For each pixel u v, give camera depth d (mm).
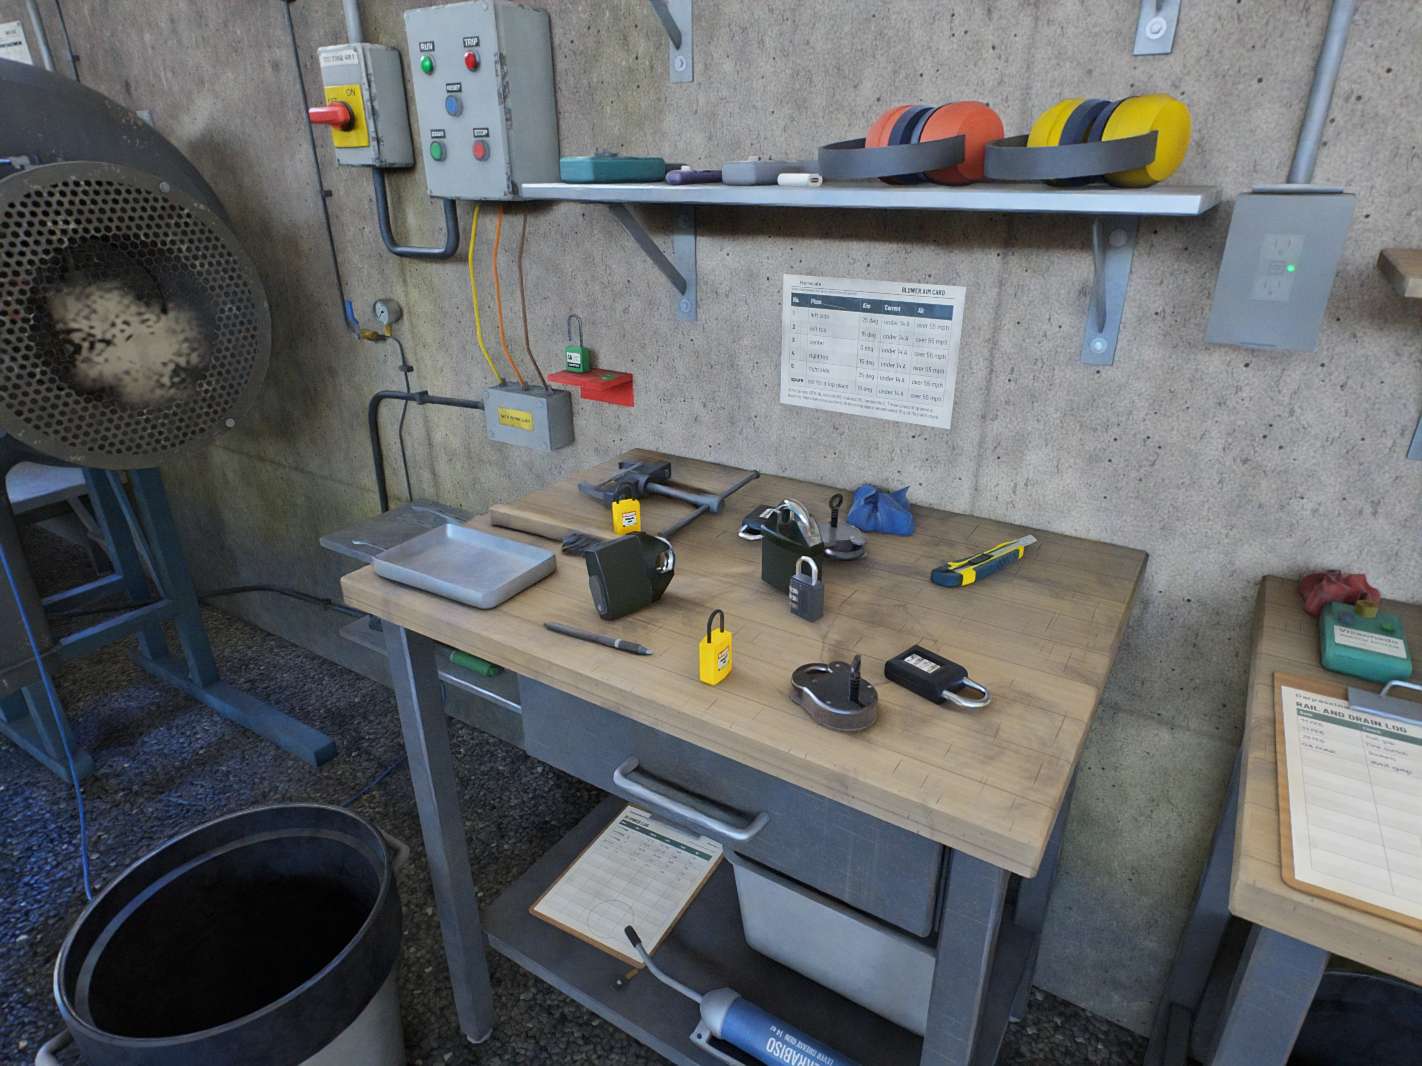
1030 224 1070
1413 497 957
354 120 1515
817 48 1134
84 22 2021
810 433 1348
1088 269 1053
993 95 1041
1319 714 781
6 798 1964
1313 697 806
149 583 2968
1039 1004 1473
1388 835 641
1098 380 1092
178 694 2346
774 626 941
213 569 2697
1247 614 1094
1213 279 986
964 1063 804
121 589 2307
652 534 1174
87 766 2026
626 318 1464
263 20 1689
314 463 2160
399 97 1539
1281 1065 677
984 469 1215
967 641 909
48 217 1348
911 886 751
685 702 809
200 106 1895
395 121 1542
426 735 1147
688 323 1399
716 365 1399
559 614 968
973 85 1049
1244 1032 683
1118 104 868
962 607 979
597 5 1285
